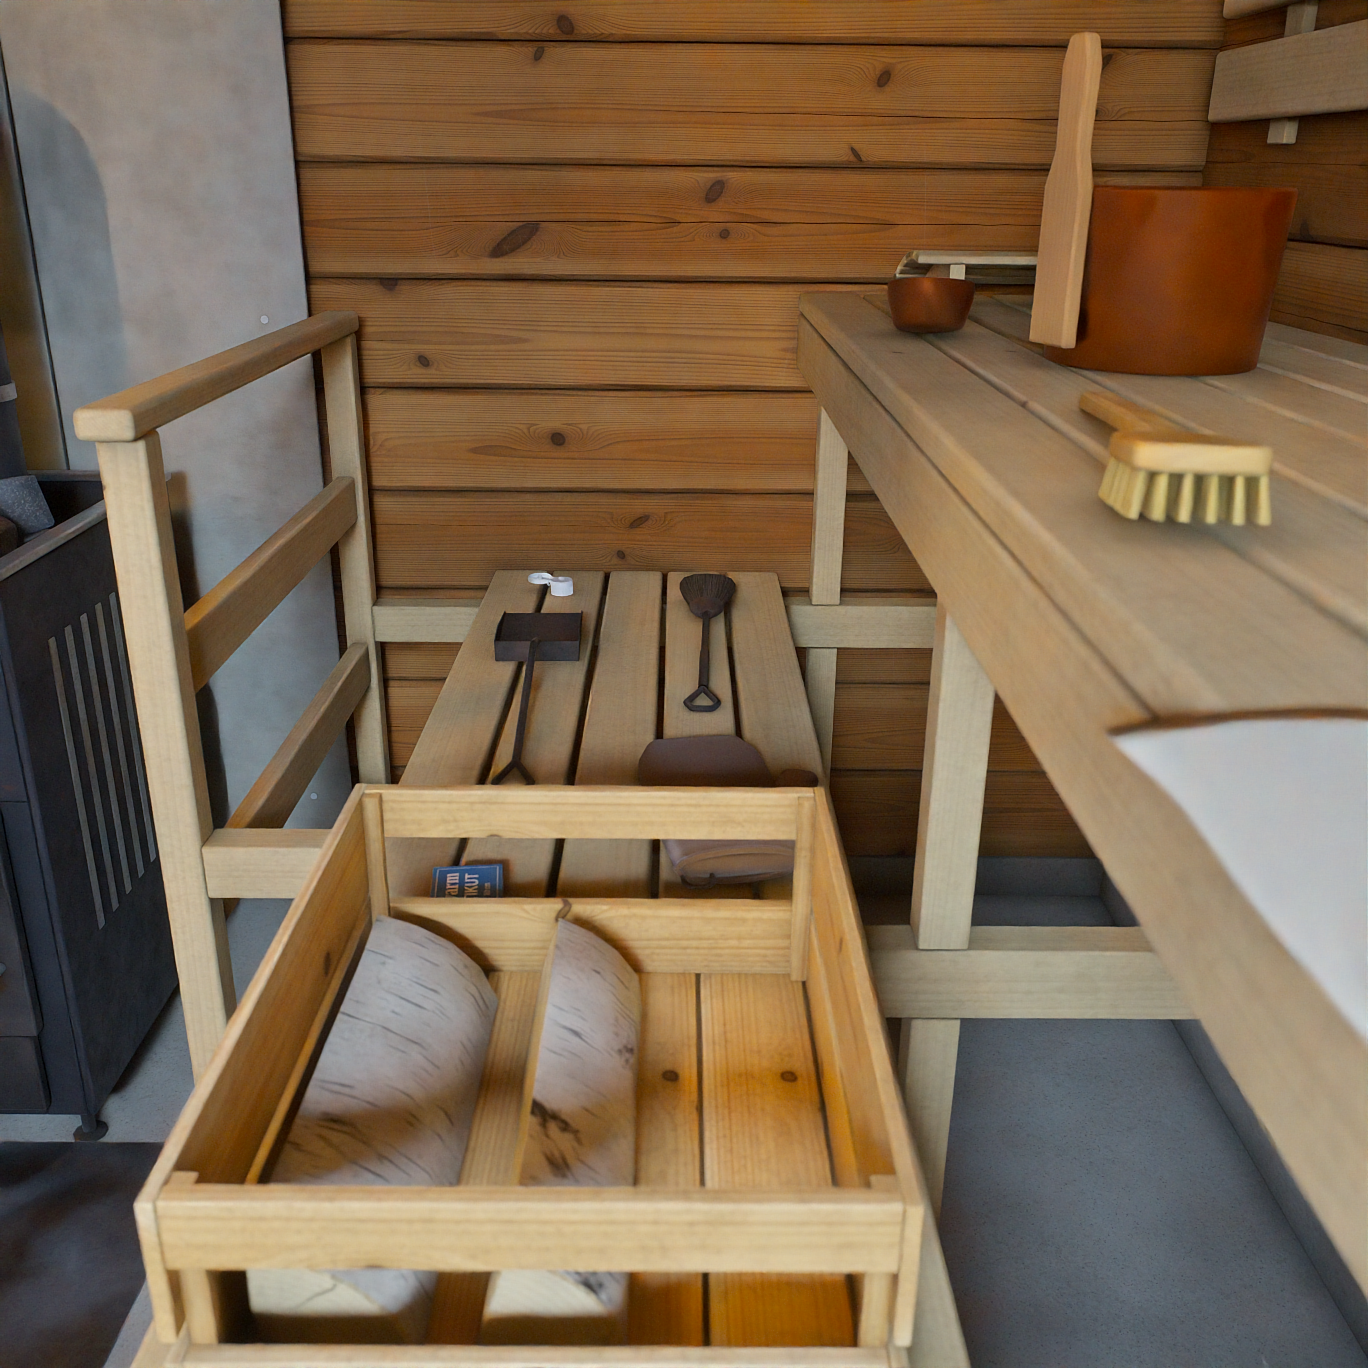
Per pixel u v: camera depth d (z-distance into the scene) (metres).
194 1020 1.416
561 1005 0.889
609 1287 0.709
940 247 1.983
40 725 1.546
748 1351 0.641
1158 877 0.499
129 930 1.804
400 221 1.967
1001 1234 1.626
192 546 2.106
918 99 1.908
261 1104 0.750
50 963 1.622
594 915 1.032
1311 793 0.380
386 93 1.903
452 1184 0.818
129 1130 1.785
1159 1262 1.587
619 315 2.018
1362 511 0.724
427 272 1.994
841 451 1.986
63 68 1.851
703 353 2.039
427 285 2.001
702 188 1.952
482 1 1.859
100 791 1.710
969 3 1.863
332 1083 0.805
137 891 1.830
